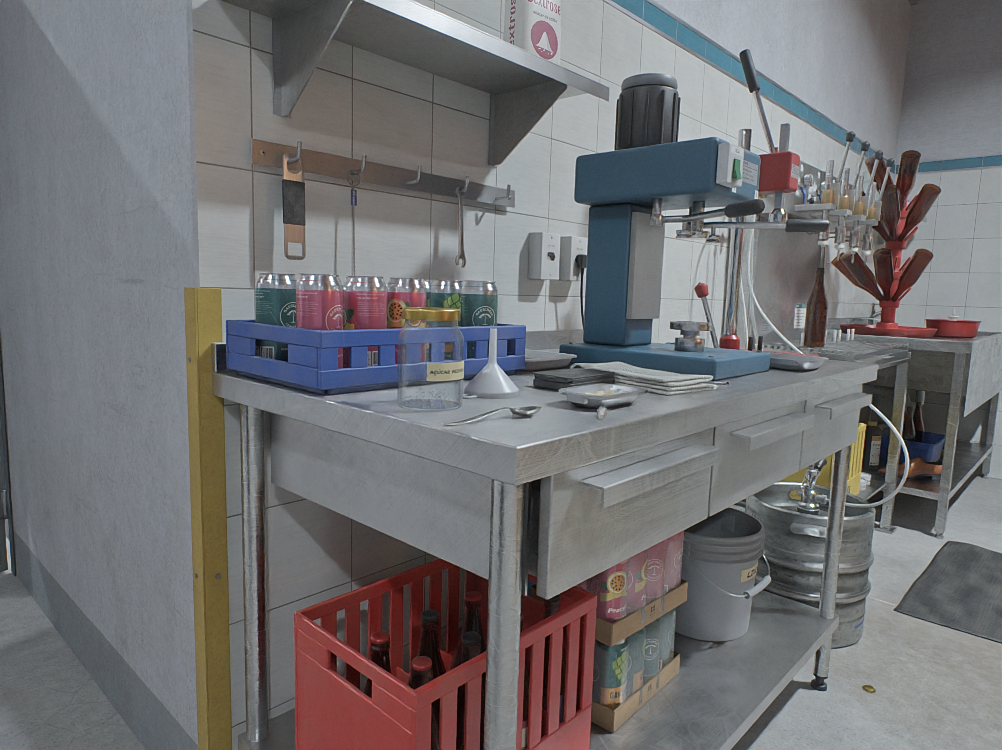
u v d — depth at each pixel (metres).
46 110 1.582
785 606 1.746
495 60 1.284
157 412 1.229
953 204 3.916
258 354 1.031
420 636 1.230
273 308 1.014
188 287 1.084
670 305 2.222
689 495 0.957
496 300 1.161
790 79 2.758
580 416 0.810
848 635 1.927
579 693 1.155
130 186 1.240
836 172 3.311
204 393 1.097
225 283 1.107
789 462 1.258
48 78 1.552
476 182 1.504
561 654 1.062
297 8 1.070
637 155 1.285
